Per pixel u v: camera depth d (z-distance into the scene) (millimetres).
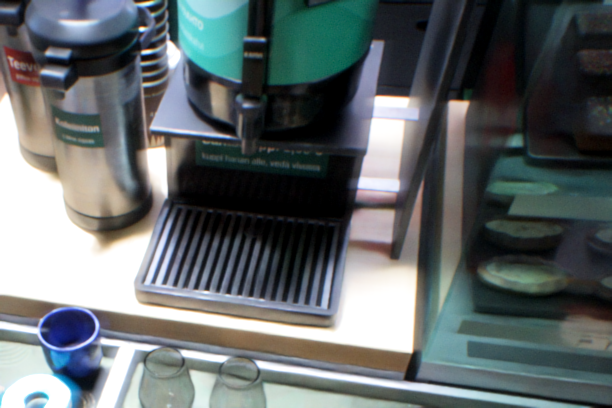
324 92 949
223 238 1141
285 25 869
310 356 1047
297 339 1025
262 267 1072
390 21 2301
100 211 1131
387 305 1053
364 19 912
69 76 941
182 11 943
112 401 1029
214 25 897
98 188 1098
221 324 1037
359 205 1196
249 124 890
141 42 982
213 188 1149
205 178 1138
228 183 1136
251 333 1035
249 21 847
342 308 1052
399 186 1174
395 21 2298
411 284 1079
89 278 1101
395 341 1009
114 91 993
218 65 929
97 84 977
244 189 1139
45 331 1040
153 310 1056
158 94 1227
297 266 1072
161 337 1084
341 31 895
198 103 1001
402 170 1175
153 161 1284
